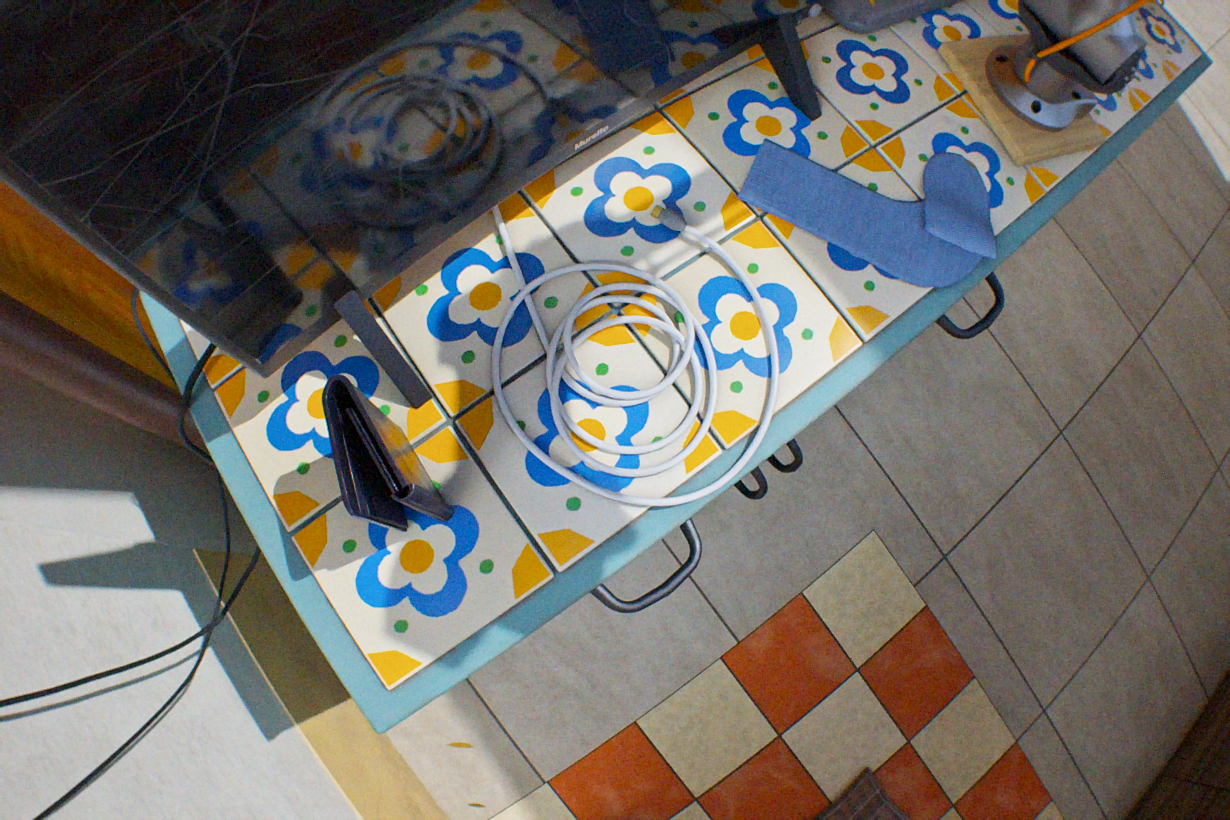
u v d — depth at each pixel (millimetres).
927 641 1209
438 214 391
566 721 1160
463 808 1112
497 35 292
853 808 1120
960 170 509
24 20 128
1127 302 1417
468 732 1148
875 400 1323
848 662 1197
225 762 645
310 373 450
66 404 767
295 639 1062
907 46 548
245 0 185
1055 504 1283
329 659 410
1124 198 1501
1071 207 1476
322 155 280
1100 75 423
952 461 1298
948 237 483
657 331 466
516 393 452
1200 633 1215
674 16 373
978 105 529
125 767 484
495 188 412
